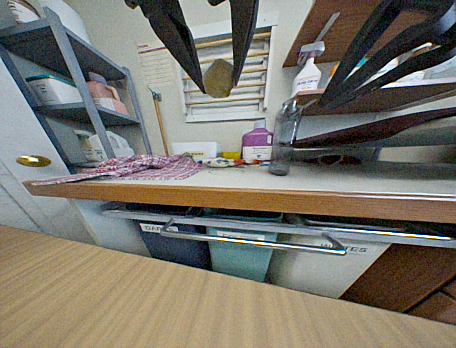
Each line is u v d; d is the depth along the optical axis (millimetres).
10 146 354
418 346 66
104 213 244
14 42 406
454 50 78
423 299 198
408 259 213
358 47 87
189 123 669
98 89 543
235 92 570
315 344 67
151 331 72
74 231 500
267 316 78
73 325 75
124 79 628
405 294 216
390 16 76
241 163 360
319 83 515
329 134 212
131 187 139
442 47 79
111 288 96
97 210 249
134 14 517
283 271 295
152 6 89
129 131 745
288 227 187
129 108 686
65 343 68
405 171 228
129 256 126
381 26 79
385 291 244
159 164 249
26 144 377
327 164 329
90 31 566
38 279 103
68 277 104
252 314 79
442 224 176
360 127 159
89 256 126
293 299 87
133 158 241
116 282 100
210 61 511
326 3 293
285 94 549
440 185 129
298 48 393
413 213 100
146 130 725
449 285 173
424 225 188
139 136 748
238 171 247
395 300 229
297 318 77
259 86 546
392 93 359
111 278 103
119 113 549
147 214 225
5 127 344
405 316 78
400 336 69
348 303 85
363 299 285
